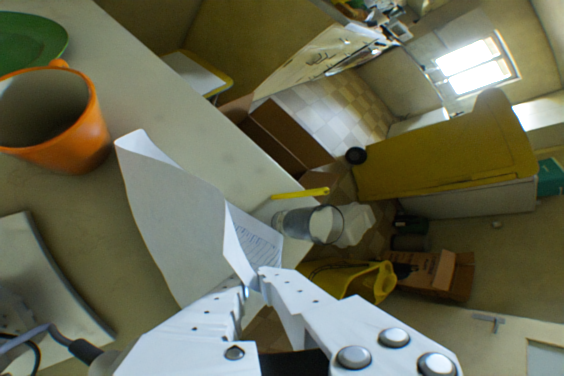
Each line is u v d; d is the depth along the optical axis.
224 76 0.629
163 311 0.137
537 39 0.888
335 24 0.459
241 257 0.074
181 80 0.219
